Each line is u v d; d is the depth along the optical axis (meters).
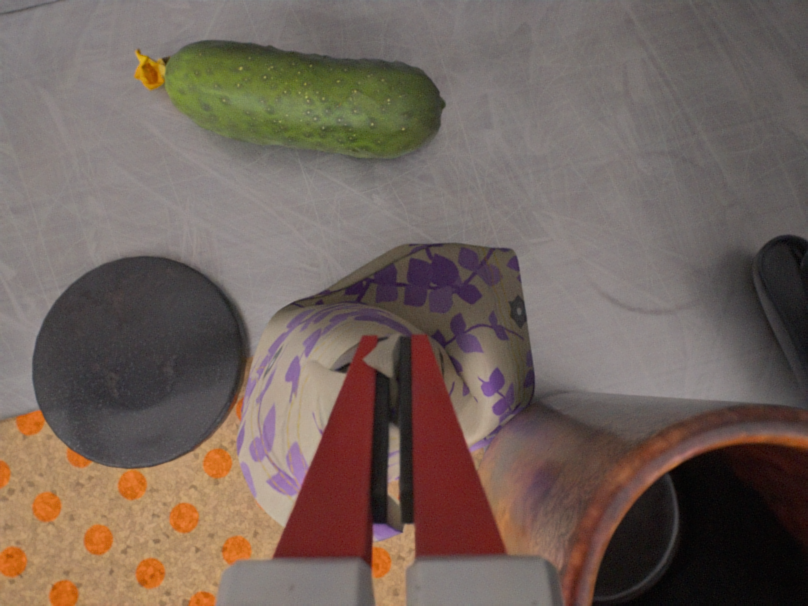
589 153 0.334
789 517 0.210
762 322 0.324
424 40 0.341
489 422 0.294
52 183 0.336
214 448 0.318
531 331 0.325
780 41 0.338
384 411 0.093
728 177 0.331
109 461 0.308
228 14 0.344
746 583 0.233
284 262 0.330
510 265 0.321
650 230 0.329
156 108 0.339
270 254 0.331
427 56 0.340
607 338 0.324
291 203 0.333
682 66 0.337
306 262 0.330
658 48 0.339
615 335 0.324
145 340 0.313
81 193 0.335
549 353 0.324
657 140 0.334
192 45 0.303
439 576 0.067
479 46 0.340
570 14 0.341
